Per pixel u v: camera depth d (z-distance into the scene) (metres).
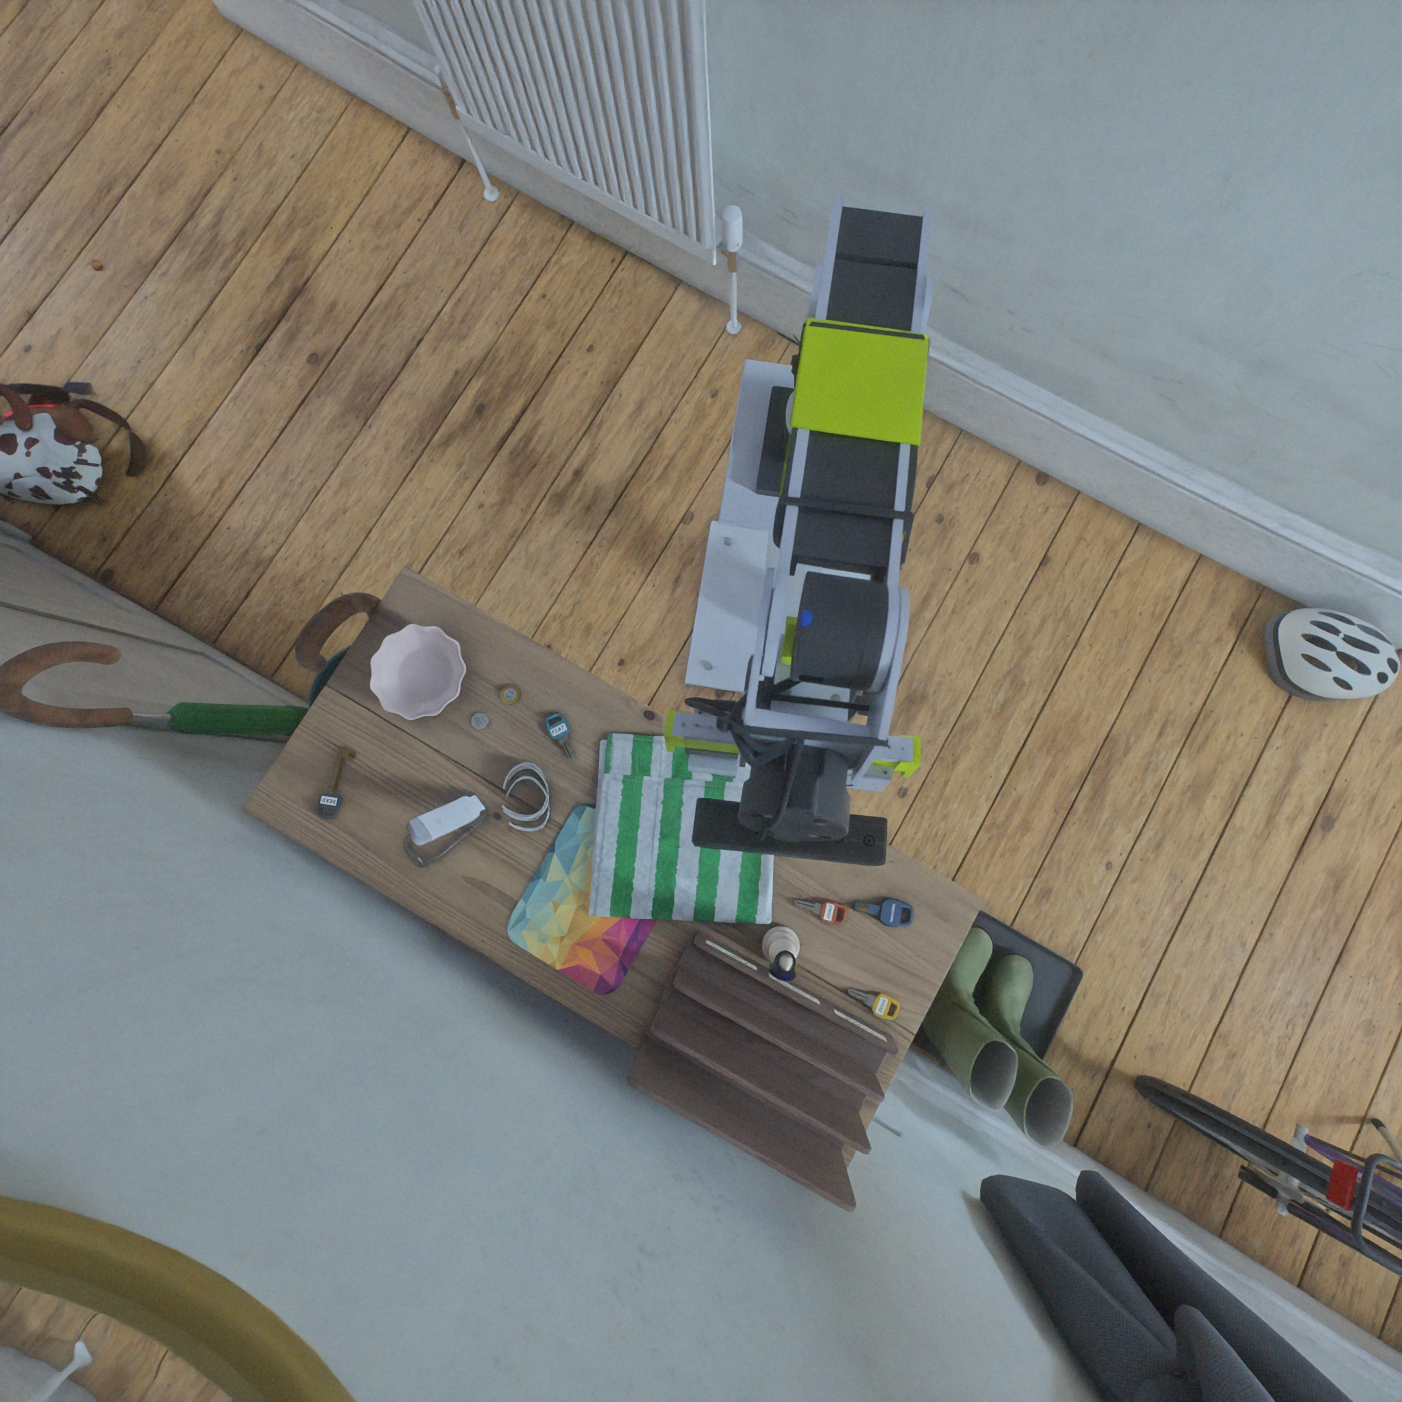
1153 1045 1.482
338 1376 0.320
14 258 1.701
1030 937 1.508
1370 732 1.566
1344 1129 1.464
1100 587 1.607
